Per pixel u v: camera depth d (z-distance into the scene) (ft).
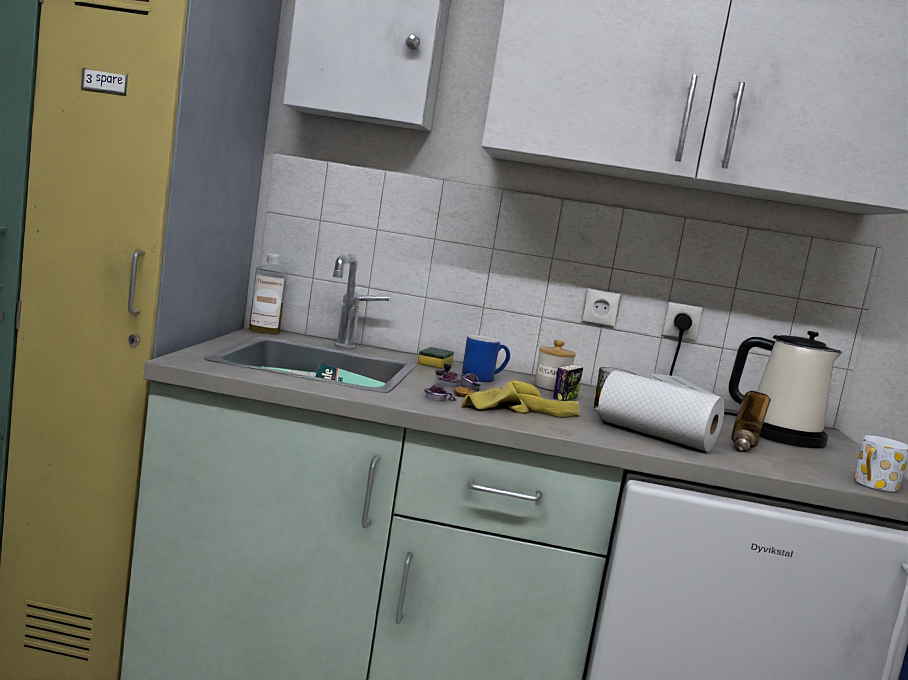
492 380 6.444
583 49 5.622
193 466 5.460
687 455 5.134
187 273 5.941
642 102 5.623
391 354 6.914
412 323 7.056
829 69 5.449
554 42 5.638
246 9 6.154
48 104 5.442
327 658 5.538
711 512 4.896
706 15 5.495
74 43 5.362
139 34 5.301
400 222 6.945
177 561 5.573
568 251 6.808
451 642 5.412
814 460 5.537
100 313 5.605
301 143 6.980
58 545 5.896
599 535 5.186
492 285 6.925
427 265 6.969
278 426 5.347
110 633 5.946
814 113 5.499
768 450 5.614
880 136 5.469
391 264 7.006
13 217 5.585
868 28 5.385
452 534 5.305
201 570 5.561
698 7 5.494
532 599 5.301
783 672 4.980
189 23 5.321
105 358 5.648
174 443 5.454
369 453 5.297
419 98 6.350
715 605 4.973
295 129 6.970
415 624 5.425
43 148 5.489
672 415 5.249
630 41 5.577
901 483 5.287
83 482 5.801
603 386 5.523
